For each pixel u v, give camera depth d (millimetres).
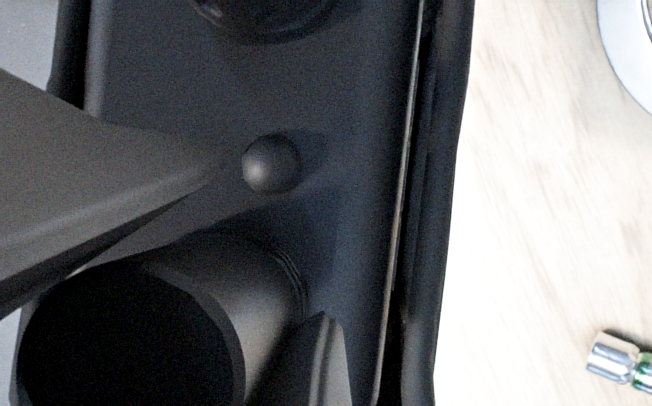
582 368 355
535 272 349
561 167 333
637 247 332
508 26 324
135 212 68
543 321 355
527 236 346
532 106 330
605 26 302
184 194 81
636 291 338
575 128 327
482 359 369
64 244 55
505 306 358
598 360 337
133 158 72
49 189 56
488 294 359
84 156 64
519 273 352
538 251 346
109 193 64
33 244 51
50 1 386
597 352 337
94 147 66
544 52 322
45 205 54
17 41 398
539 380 363
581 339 351
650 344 342
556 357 357
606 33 302
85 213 59
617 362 335
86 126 67
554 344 356
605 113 321
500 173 342
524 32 322
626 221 331
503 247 351
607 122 322
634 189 326
